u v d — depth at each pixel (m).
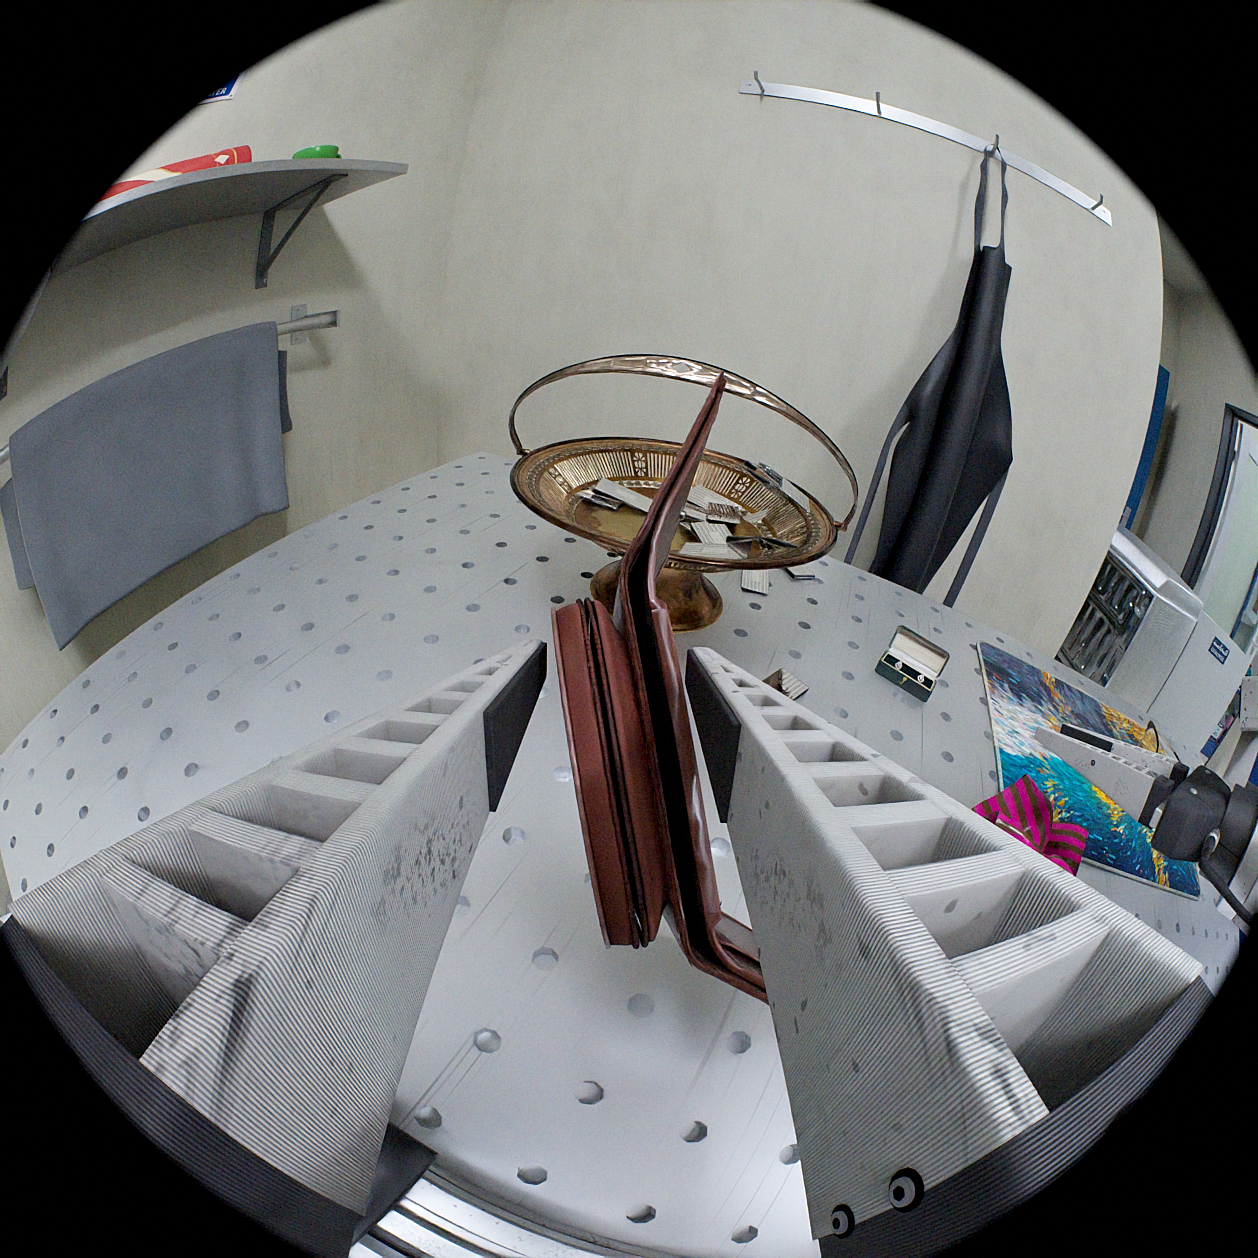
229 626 0.355
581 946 0.218
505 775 0.073
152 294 0.394
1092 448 0.608
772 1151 0.132
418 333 1.063
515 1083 0.156
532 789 0.289
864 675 0.418
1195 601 1.102
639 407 1.032
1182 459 1.339
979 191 0.428
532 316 1.010
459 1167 0.114
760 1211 0.102
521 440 1.202
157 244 0.328
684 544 0.397
